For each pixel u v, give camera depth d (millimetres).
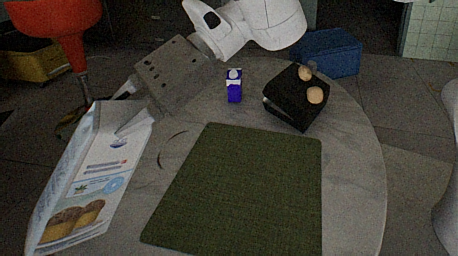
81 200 292
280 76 738
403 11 2342
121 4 2270
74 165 278
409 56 2411
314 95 649
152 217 470
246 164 569
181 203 491
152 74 343
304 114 633
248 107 754
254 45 2544
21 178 1262
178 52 371
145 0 2204
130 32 2357
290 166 565
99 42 2682
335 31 2303
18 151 1407
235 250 423
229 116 716
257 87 850
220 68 965
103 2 2279
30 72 1862
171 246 430
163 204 490
